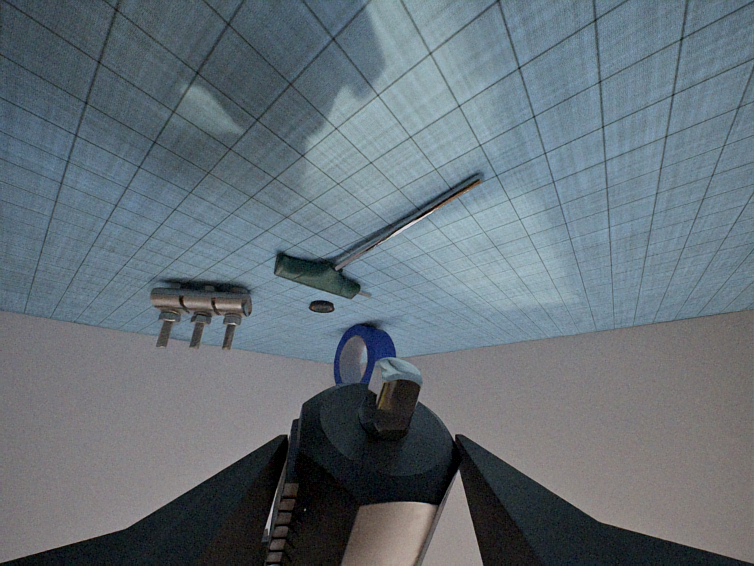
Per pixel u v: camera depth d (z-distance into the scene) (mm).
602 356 517
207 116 138
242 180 177
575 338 552
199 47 111
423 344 624
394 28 106
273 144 153
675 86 125
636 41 110
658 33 107
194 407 559
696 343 447
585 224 222
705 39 109
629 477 446
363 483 66
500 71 120
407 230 228
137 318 437
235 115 137
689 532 391
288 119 140
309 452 72
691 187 184
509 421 576
